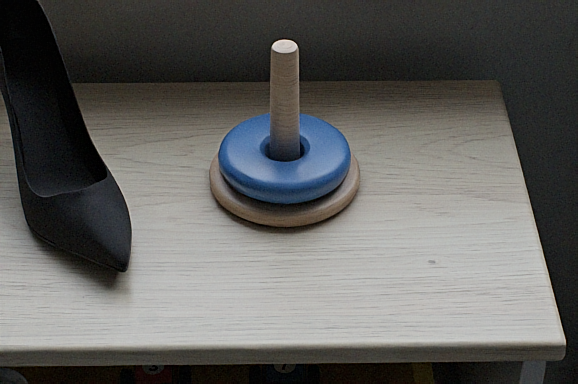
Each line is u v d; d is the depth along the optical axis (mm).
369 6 1173
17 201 1034
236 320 929
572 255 1379
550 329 923
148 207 1028
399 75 1223
